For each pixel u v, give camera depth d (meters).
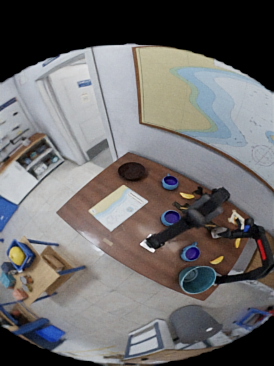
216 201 0.366
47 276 0.802
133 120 0.658
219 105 0.257
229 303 0.924
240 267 0.640
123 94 0.455
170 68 0.152
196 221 0.378
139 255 0.678
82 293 1.259
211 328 0.360
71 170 2.143
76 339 0.637
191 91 0.260
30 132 1.436
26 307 0.959
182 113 0.420
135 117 0.623
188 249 0.664
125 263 0.661
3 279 0.633
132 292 1.263
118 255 0.684
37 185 2.078
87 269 1.428
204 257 0.635
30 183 1.861
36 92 0.524
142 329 0.846
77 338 0.667
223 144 0.444
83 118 1.366
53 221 1.743
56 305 1.113
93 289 1.294
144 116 0.563
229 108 0.239
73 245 1.578
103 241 0.724
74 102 1.004
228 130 0.353
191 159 0.713
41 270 0.825
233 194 0.701
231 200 0.760
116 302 1.194
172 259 0.653
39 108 0.891
